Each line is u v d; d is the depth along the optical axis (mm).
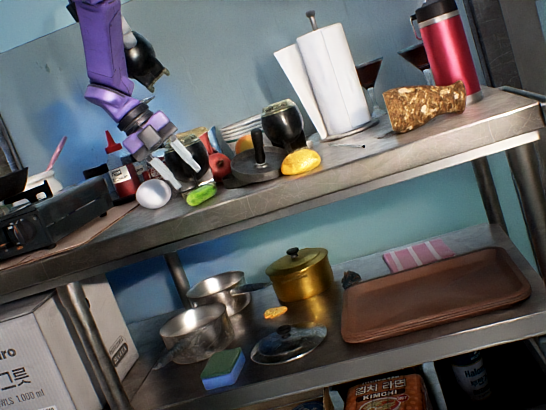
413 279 1413
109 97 1107
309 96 1436
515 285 1195
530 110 1002
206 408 1249
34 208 1214
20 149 1932
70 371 1278
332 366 1188
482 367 1372
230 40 5051
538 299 1153
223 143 5266
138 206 1473
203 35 5072
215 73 5133
